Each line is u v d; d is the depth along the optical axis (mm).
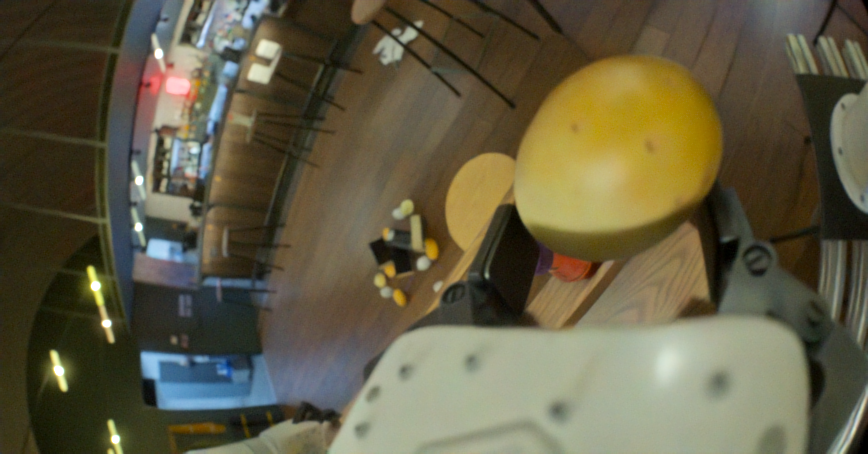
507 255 111
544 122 76
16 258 1210
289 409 3143
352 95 2586
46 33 884
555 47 1173
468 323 88
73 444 969
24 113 1027
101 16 1735
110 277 2272
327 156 2789
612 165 59
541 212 85
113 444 1473
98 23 1742
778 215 484
